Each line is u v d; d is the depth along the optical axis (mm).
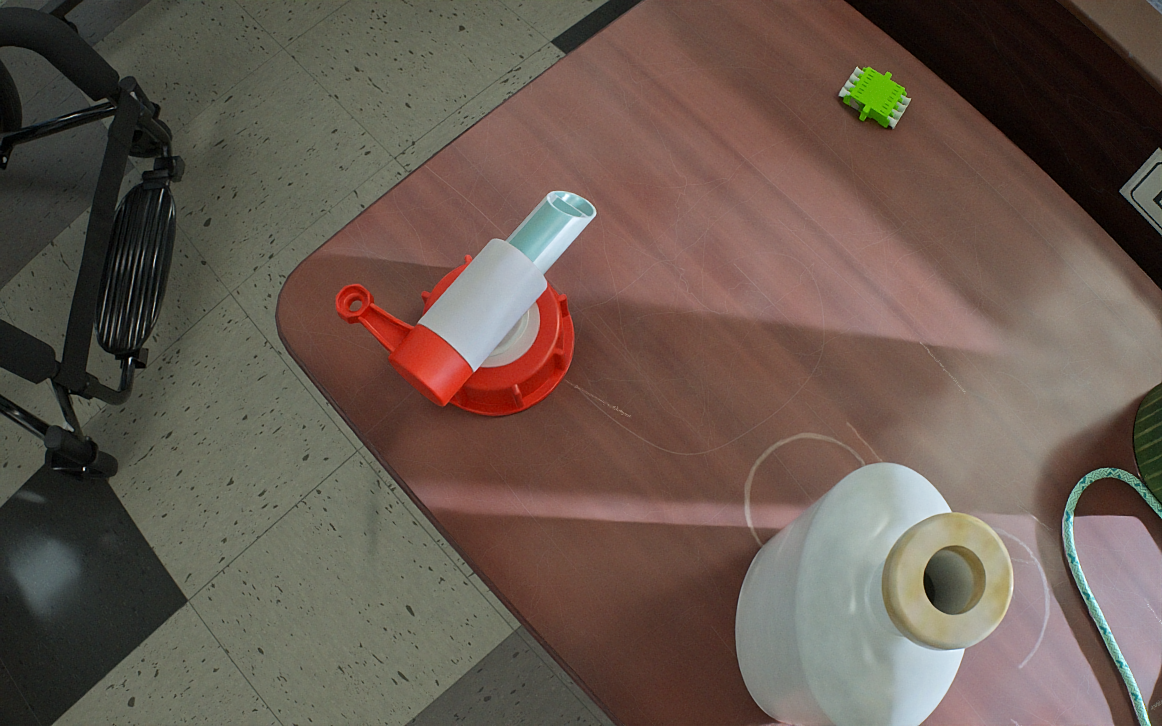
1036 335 439
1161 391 398
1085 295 445
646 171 477
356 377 448
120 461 1191
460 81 1355
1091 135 481
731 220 466
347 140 1332
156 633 1114
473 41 1379
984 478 417
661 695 395
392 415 441
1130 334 436
